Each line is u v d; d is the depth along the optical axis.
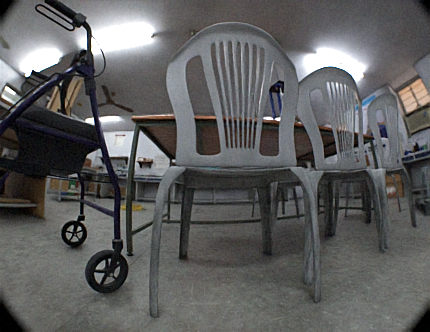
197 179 0.716
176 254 0.684
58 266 0.300
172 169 0.370
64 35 1.045
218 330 0.215
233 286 0.411
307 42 1.539
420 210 0.569
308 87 0.516
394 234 0.465
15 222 0.428
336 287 0.291
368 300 0.180
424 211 0.486
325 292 0.287
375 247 0.434
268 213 0.709
